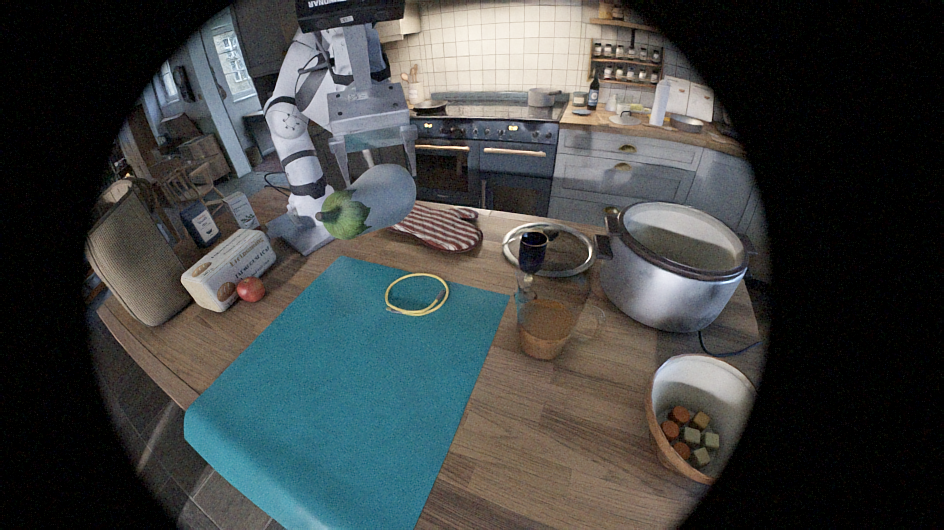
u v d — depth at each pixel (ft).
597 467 1.334
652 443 1.291
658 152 4.974
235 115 14.651
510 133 5.964
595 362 1.751
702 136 4.523
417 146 6.861
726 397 1.275
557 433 1.484
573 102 6.187
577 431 1.476
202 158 8.718
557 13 5.544
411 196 1.228
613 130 5.045
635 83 5.602
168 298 2.353
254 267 2.647
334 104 1.260
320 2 0.944
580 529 1.157
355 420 1.658
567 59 6.083
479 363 1.842
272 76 8.402
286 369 1.962
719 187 4.762
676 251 2.096
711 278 1.440
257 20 6.484
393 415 1.658
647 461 1.309
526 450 1.444
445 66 7.326
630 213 1.991
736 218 4.895
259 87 8.150
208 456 1.646
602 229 2.727
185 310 2.543
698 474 0.955
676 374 1.379
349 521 1.276
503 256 2.589
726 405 1.270
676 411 1.371
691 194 5.095
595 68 5.387
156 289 2.246
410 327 2.115
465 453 1.471
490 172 6.701
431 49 7.176
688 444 1.272
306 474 1.451
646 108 5.652
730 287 1.469
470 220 3.052
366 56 1.178
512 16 5.961
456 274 2.484
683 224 1.979
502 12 5.984
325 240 3.028
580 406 1.570
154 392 5.424
